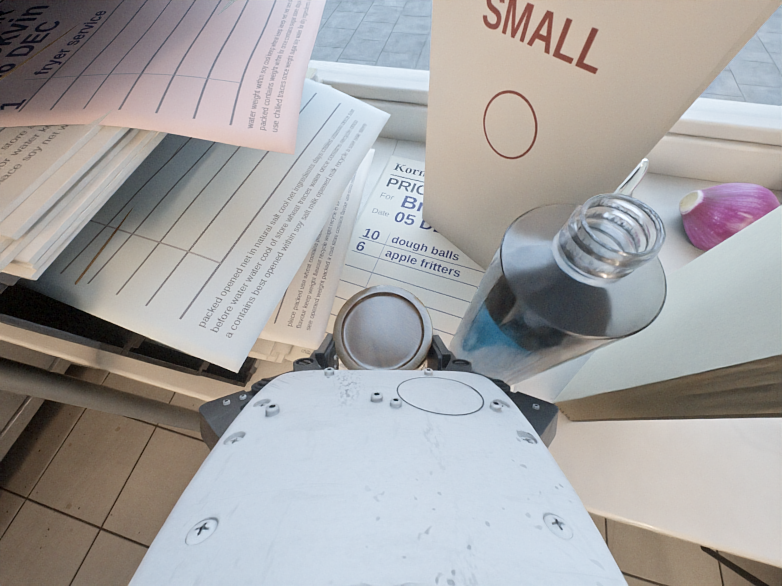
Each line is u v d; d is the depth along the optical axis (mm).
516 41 146
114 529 885
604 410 192
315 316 218
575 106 144
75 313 157
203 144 190
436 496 57
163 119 112
